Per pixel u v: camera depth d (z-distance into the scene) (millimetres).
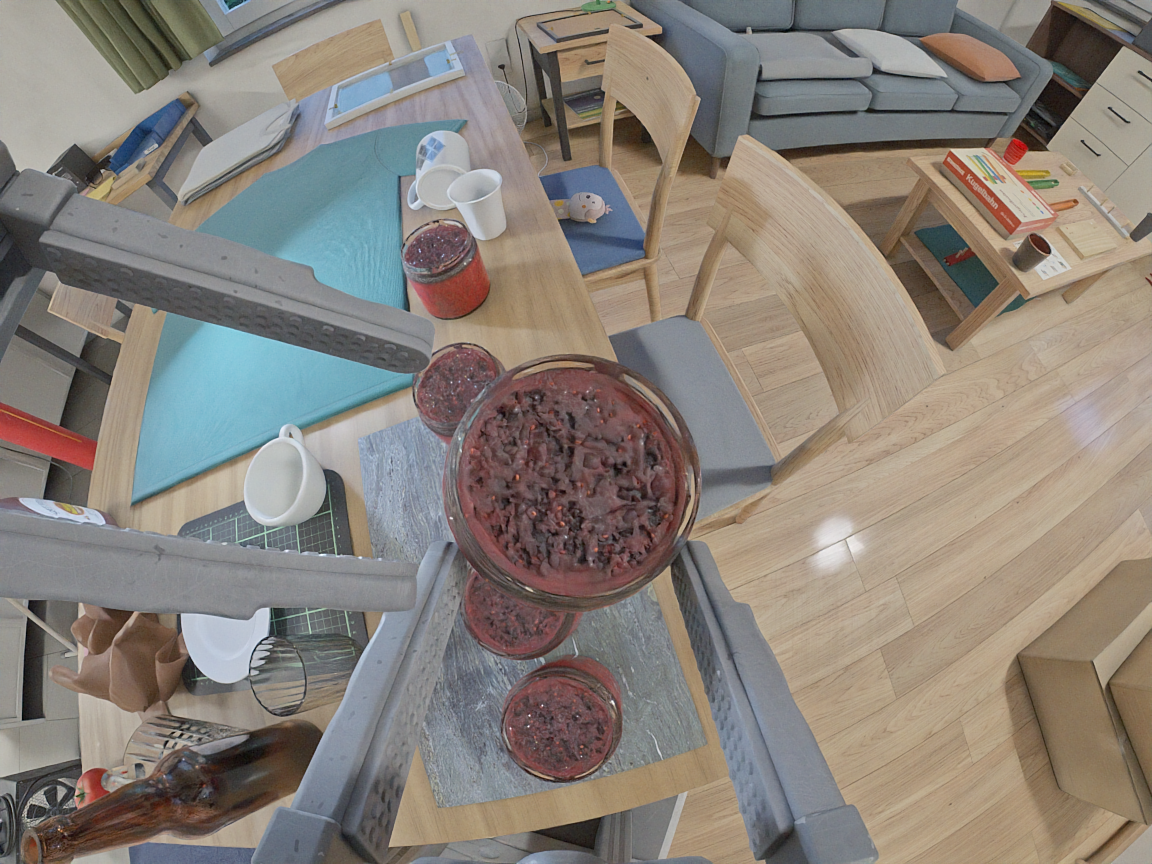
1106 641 617
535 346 461
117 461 470
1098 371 1132
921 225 1457
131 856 736
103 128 1007
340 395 458
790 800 56
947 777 754
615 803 290
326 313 90
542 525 128
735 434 710
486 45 1471
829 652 943
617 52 722
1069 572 897
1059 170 1029
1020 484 1028
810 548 1051
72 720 931
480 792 299
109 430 497
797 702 905
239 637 355
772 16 1346
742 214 561
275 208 639
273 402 466
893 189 1549
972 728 793
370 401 454
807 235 478
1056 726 688
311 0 1105
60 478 1390
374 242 553
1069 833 603
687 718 314
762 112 1265
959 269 1201
